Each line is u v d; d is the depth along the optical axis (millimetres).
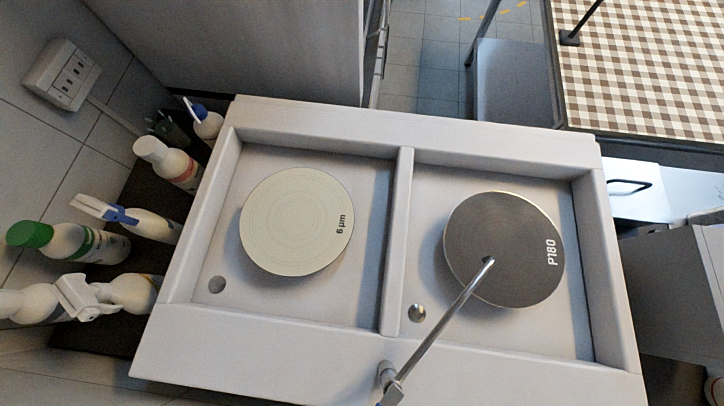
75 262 595
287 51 587
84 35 556
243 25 541
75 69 520
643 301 417
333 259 420
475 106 1605
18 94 469
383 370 328
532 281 410
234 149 512
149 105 729
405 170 466
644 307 414
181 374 361
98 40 583
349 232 435
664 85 794
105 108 612
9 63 453
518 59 1678
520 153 478
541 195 510
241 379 359
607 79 802
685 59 829
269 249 425
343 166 530
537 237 433
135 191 673
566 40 839
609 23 882
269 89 711
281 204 451
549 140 488
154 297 493
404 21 2125
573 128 751
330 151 532
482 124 505
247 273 460
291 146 535
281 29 538
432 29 2096
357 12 485
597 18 890
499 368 364
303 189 461
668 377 538
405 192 452
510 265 418
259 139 525
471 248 427
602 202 447
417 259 468
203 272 460
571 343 424
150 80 722
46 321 475
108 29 600
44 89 476
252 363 365
